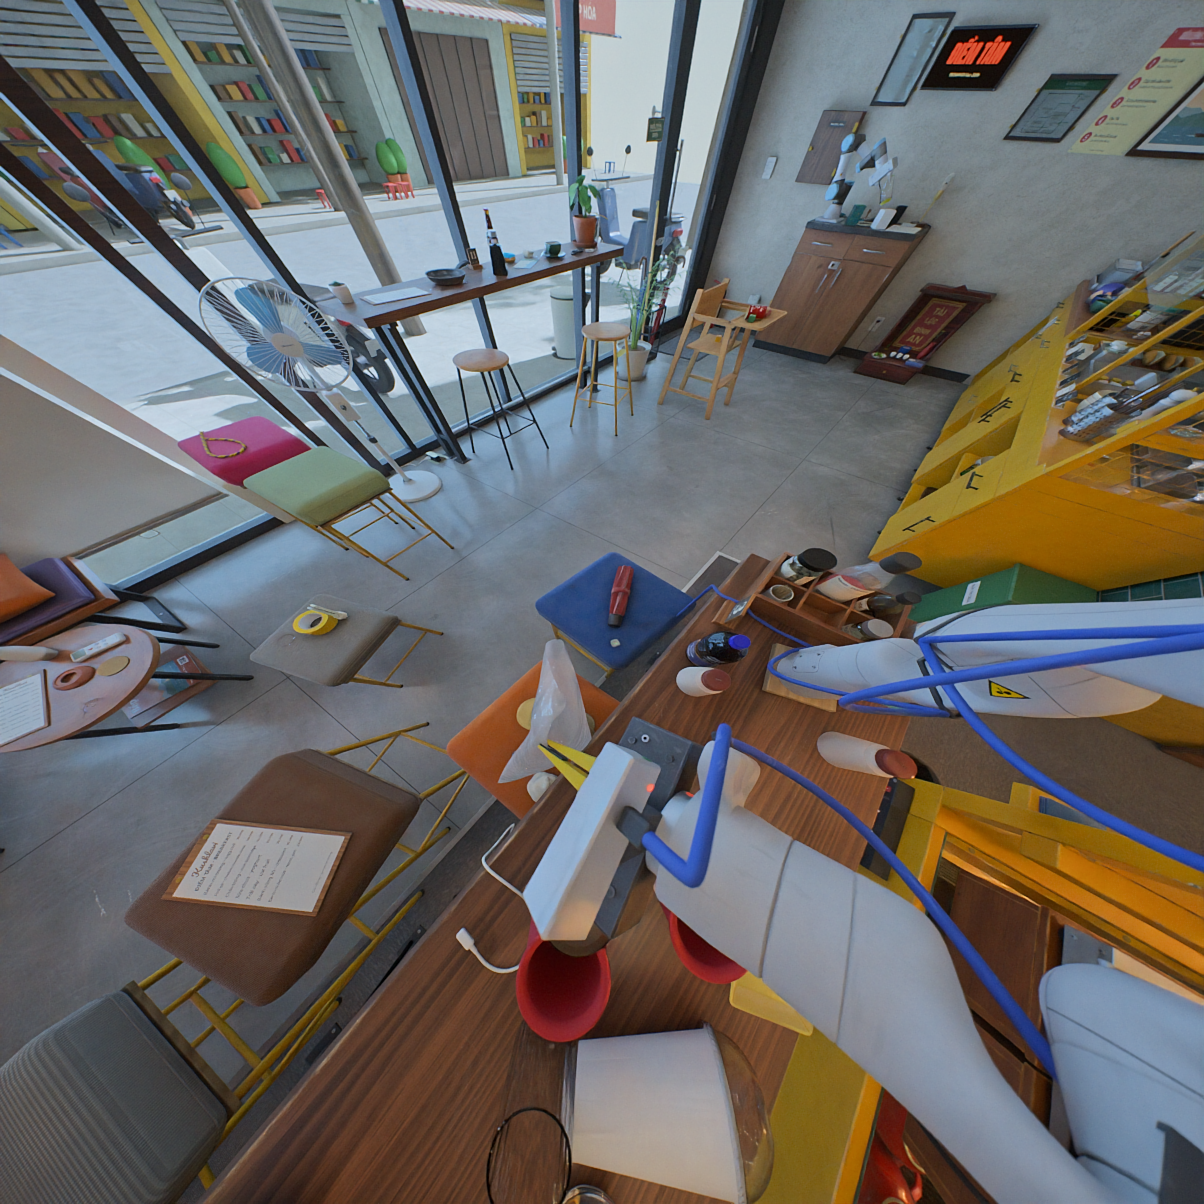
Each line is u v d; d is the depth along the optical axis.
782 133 2.488
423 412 2.004
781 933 0.132
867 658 0.351
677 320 3.612
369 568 1.814
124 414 1.262
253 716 1.379
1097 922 0.474
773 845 0.161
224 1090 0.537
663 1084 0.272
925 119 2.159
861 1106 0.379
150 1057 0.526
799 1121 0.407
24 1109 0.455
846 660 0.380
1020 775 1.301
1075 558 1.211
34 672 1.082
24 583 1.164
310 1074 0.317
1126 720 1.365
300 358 1.330
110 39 0.846
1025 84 1.919
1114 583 1.213
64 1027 0.515
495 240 1.537
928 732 1.385
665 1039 0.302
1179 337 1.637
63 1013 0.933
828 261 2.663
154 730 1.277
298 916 0.563
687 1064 0.282
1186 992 0.333
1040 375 1.667
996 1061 0.356
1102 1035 0.102
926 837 0.523
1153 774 1.310
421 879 1.102
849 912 0.132
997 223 2.336
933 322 2.881
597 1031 0.326
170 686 1.309
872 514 2.112
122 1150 0.447
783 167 2.618
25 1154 0.435
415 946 0.383
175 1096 0.503
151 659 1.118
